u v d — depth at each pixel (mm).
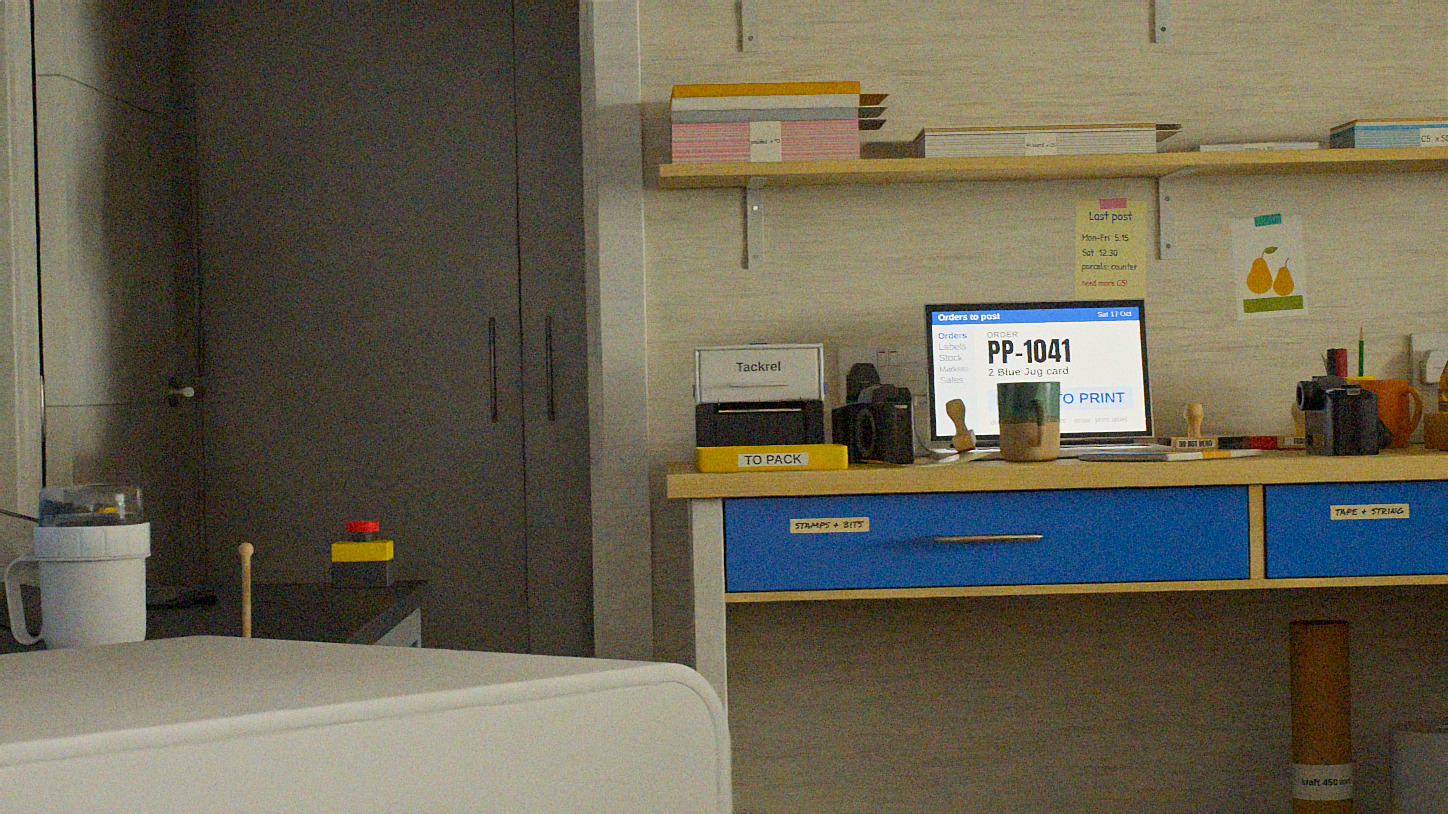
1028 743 4551
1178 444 4290
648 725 1505
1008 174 4399
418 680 1458
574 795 1467
